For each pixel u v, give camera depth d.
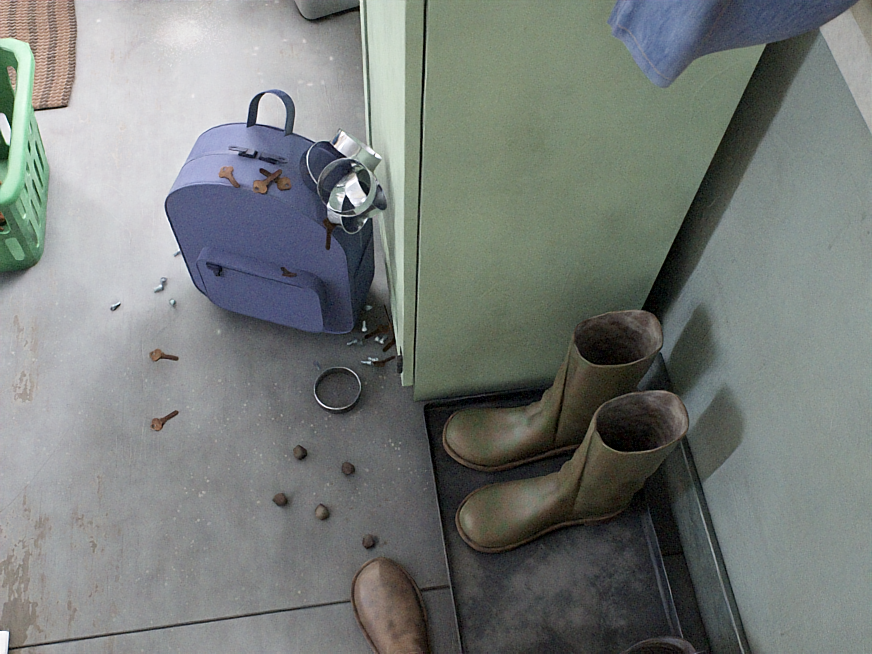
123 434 1.565
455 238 1.169
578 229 1.194
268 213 1.370
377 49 1.305
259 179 1.343
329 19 2.064
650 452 1.194
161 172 1.839
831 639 1.063
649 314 1.280
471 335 1.418
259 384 1.619
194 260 1.569
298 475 1.540
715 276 1.277
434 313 1.337
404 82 0.910
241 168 1.351
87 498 1.508
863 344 0.929
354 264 1.482
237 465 1.545
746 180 1.148
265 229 1.408
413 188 1.066
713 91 0.989
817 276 1.004
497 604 1.443
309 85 1.965
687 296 1.390
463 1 0.826
